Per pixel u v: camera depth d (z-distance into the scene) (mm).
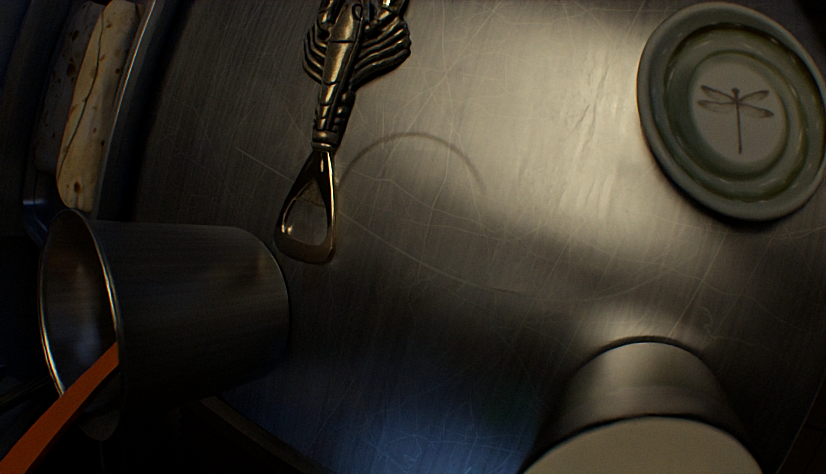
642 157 188
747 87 158
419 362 232
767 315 164
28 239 464
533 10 205
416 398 233
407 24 232
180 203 305
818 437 777
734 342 171
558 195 204
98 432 173
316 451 260
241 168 279
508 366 214
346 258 248
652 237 187
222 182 286
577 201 201
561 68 201
